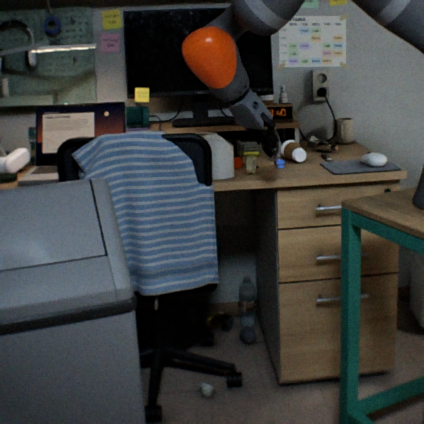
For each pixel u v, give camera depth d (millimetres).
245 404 1931
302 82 2487
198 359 2051
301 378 1997
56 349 1222
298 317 1962
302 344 1978
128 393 1299
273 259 2020
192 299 2568
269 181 1858
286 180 1864
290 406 1910
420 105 2557
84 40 2353
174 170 1725
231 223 2461
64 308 1220
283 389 2012
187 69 2284
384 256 1965
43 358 1212
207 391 1967
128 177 1705
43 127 2101
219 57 1510
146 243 1726
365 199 1585
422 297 2299
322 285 1955
